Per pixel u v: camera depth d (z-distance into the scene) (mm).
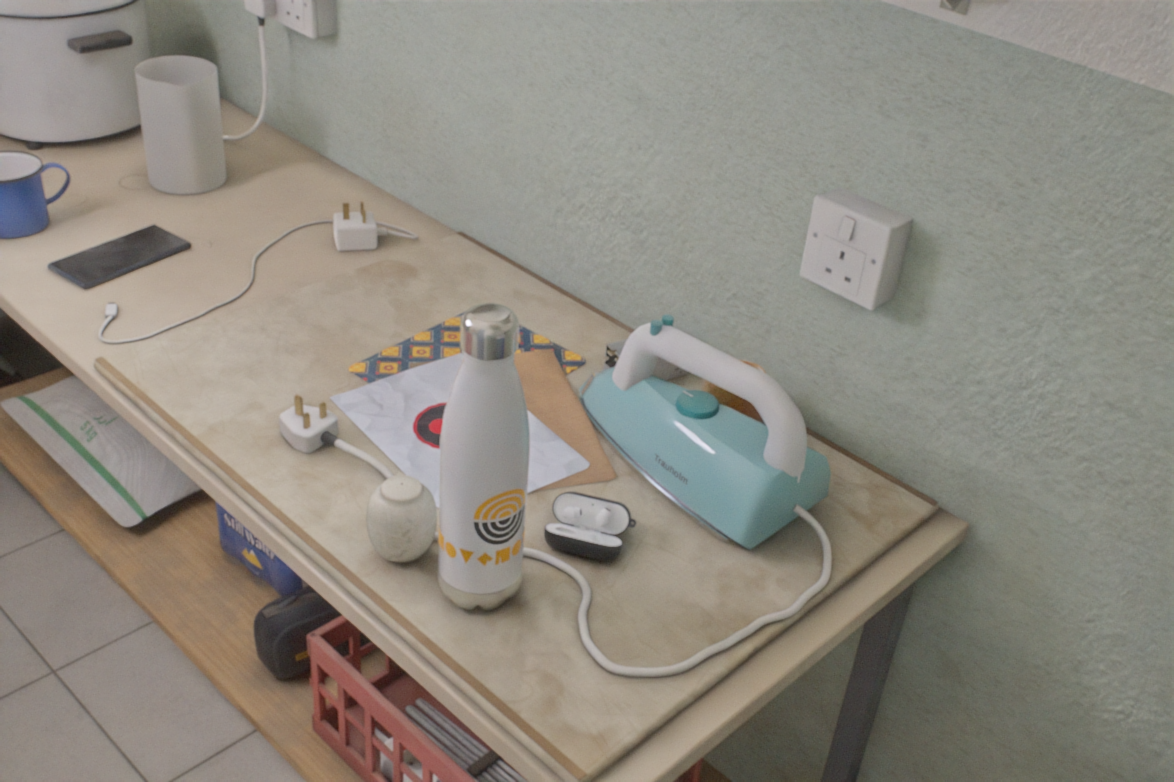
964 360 1155
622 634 1026
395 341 1370
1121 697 1164
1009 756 1286
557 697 964
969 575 1240
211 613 1748
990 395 1149
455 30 1499
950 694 1313
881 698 1388
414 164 1653
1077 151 1009
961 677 1294
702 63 1250
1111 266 1023
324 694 1530
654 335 1167
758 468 1108
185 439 1193
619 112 1355
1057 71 998
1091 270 1037
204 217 1600
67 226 1548
